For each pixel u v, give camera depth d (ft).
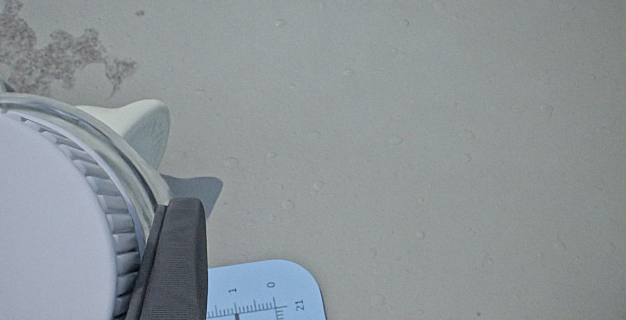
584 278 1.458
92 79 1.532
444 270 1.456
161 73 1.539
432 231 1.474
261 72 1.544
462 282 1.451
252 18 1.572
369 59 1.557
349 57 1.557
